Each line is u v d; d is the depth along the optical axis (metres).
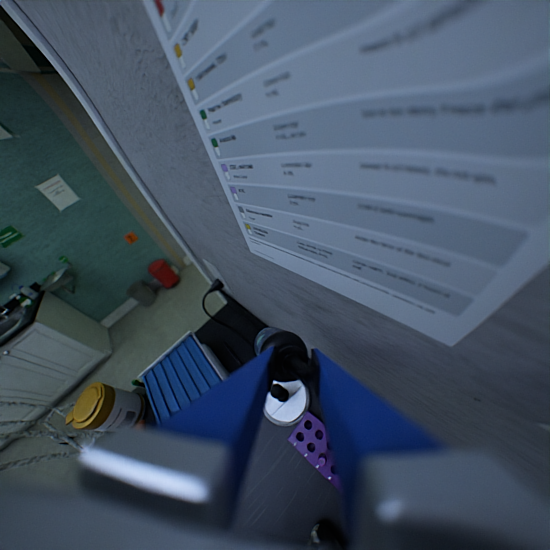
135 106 0.177
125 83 0.156
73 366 1.485
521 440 0.106
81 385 1.614
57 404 1.505
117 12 0.097
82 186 1.496
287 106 0.078
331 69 0.056
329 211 0.106
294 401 0.418
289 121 0.083
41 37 0.215
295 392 0.431
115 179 1.678
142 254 2.167
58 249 1.525
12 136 1.051
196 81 0.100
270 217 0.152
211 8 0.062
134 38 0.103
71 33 0.156
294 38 0.055
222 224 0.240
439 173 0.057
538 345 0.064
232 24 0.063
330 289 0.165
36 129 1.113
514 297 0.062
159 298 2.293
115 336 2.003
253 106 0.089
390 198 0.077
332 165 0.085
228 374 0.492
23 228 1.269
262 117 0.091
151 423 0.467
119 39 0.114
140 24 0.092
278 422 0.387
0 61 0.951
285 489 0.318
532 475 0.124
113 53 0.132
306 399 0.407
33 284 1.437
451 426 0.170
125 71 0.140
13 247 1.257
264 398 0.087
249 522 0.288
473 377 0.106
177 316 1.985
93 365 1.708
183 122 0.142
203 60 0.085
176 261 2.535
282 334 0.150
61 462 1.125
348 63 0.052
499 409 0.104
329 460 0.312
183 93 0.115
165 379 0.435
